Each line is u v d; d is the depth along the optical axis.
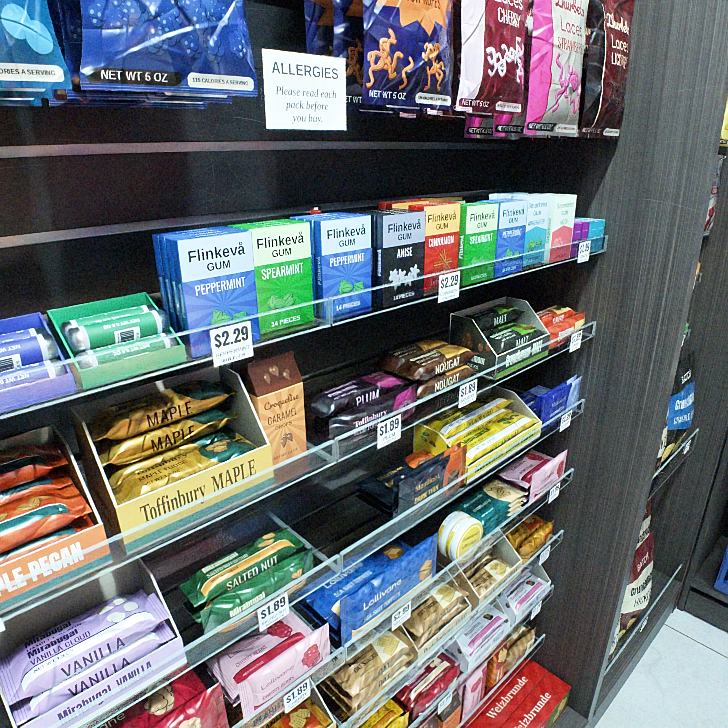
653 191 0.806
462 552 0.825
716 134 0.729
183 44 0.340
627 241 0.856
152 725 0.510
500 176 0.927
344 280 0.530
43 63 0.298
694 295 1.345
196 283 0.411
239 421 0.539
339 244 0.513
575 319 0.901
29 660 0.419
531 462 1.032
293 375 0.546
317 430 0.603
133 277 0.546
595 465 1.007
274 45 0.581
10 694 0.402
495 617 1.034
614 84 0.729
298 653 0.618
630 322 0.887
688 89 0.732
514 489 0.967
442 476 0.726
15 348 0.349
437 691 0.914
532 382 1.065
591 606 1.096
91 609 0.504
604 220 0.864
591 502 1.034
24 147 0.459
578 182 0.890
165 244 0.411
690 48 0.715
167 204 0.550
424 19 0.468
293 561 0.584
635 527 0.976
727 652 1.469
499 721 1.115
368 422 0.593
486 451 0.806
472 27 0.524
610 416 0.959
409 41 0.461
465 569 0.976
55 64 0.303
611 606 1.059
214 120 0.559
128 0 0.311
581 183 0.886
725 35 0.680
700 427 1.418
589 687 1.154
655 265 0.833
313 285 0.524
